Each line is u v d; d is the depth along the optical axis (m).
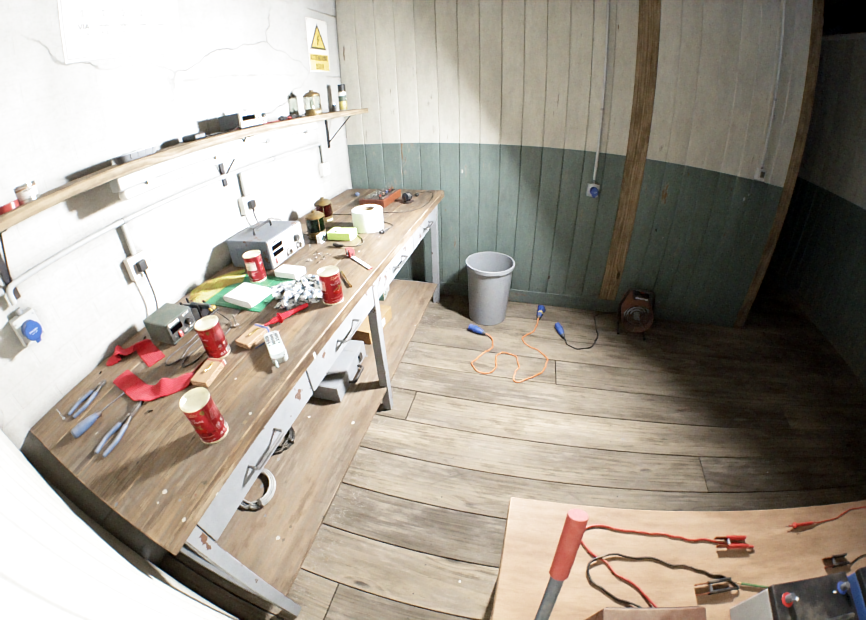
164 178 0.951
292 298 1.213
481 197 2.408
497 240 2.552
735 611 0.464
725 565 0.580
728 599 0.509
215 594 1.024
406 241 1.711
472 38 1.842
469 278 2.415
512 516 0.796
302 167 1.958
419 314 2.355
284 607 0.920
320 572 1.160
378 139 2.353
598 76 1.776
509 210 2.406
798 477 1.214
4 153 0.506
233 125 1.213
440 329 2.509
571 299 2.641
